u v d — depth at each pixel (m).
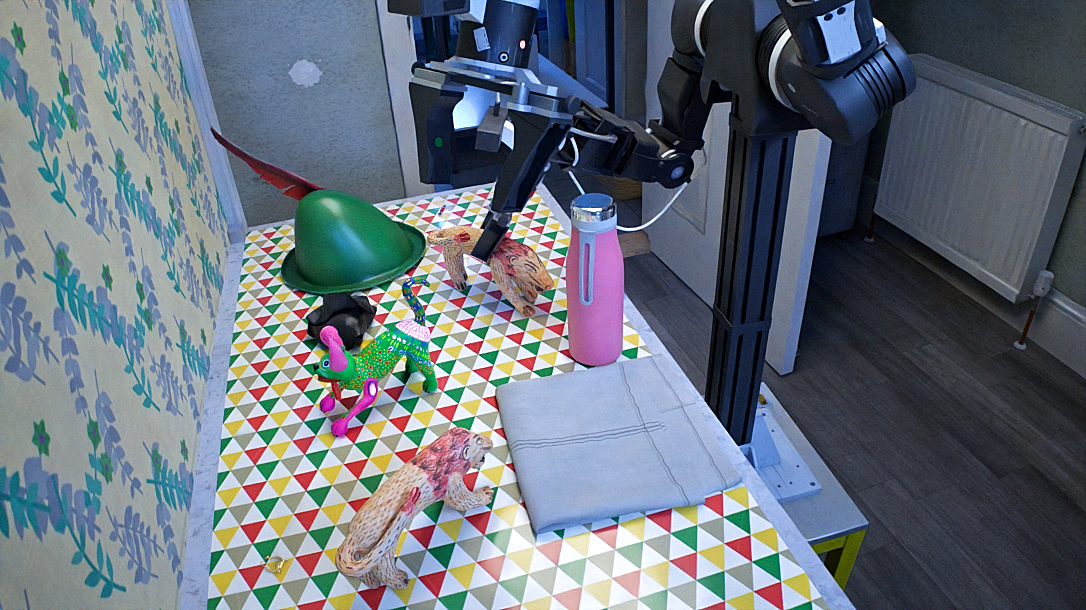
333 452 0.812
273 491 0.764
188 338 0.886
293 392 0.907
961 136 2.121
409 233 1.253
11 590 0.371
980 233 2.143
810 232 1.817
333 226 1.089
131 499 0.592
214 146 1.207
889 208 2.528
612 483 0.740
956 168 2.171
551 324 1.003
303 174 2.176
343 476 0.779
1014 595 1.403
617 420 0.820
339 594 0.650
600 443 0.792
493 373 0.919
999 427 1.833
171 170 0.951
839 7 0.551
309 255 1.105
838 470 1.761
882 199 2.543
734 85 0.796
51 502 0.449
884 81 0.630
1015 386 1.964
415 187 2.300
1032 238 1.948
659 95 1.009
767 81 0.740
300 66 2.009
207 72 1.932
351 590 0.653
